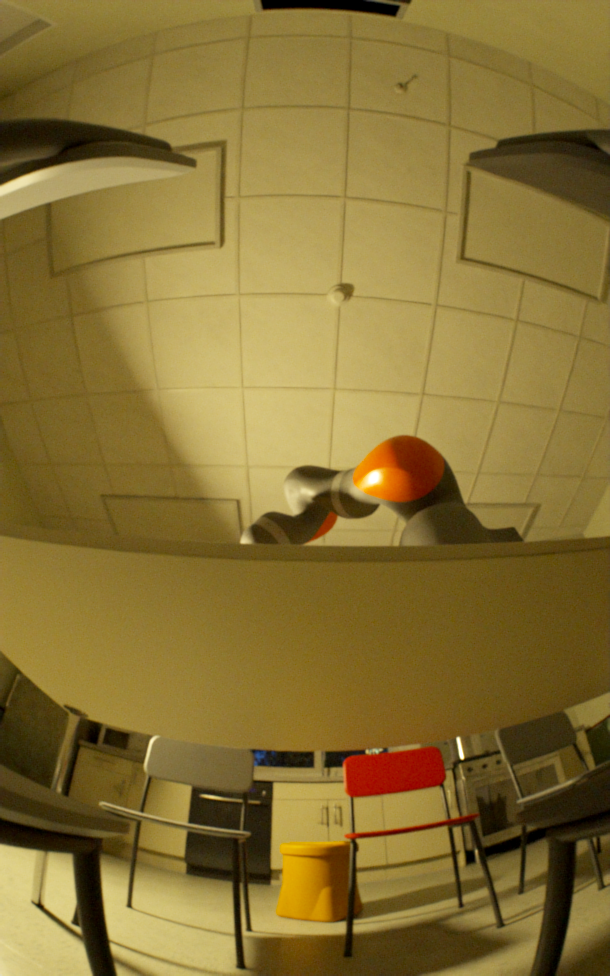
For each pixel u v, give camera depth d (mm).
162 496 2804
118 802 1654
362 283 1922
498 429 2477
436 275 1869
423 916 571
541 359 2145
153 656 506
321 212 1673
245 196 1602
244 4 643
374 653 488
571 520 3041
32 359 2063
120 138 115
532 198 1492
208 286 1911
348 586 393
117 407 2342
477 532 535
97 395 2272
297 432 2497
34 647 546
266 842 1589
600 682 763
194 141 1360
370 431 2496
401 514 776
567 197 212
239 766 1067
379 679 544
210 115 1260
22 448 2497
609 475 2728
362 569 377
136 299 1917
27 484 2720
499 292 1903
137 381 2240
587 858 544
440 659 513
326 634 452
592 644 562
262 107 1254
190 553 368
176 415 2400
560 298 1875
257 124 1327
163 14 581
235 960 273
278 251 1807
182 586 395
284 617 428
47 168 88
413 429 2480
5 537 358
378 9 463
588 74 628
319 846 948
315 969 252
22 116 911
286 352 2171
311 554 376
